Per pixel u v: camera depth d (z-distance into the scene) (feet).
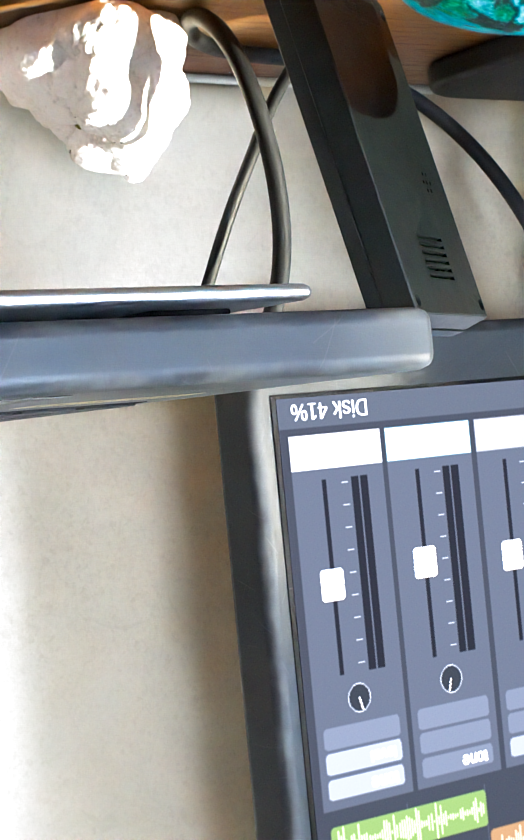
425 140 1.936
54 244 2.588
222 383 1.396
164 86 2.149
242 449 2.147
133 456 2.644
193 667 2.683
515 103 3.128
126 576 2.625
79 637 2.575
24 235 2.561
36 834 2.518
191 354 1.361
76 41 2.108
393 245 1.741
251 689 2.166
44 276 2.576
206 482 2.715
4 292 1.281
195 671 2.684
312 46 1.763
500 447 2.349
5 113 2.555
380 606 2.219
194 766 2.674
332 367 1.456
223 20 2.290
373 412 2.230
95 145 2.219
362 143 1.751
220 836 2.693
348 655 2.186
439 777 2.257
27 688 2.523
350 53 1.809
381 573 2.223
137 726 2.622
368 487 2.219
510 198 2.575
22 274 2.556
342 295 2.885
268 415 2.142
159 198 2.696
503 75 2.616
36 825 2.519
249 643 2.163
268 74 2.659
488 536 2.328
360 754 2.188
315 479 2.173
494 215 3.085
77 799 2.558
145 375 1.334
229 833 2.702
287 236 2.081
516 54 2.507
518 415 2.370
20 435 2.539
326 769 2.157
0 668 2.501
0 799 2.489
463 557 2.301
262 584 2.138
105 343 1.311
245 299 1.424
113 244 2.645
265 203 2.808
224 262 2.757
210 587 2.708
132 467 2.642
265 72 2.643
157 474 2.666
